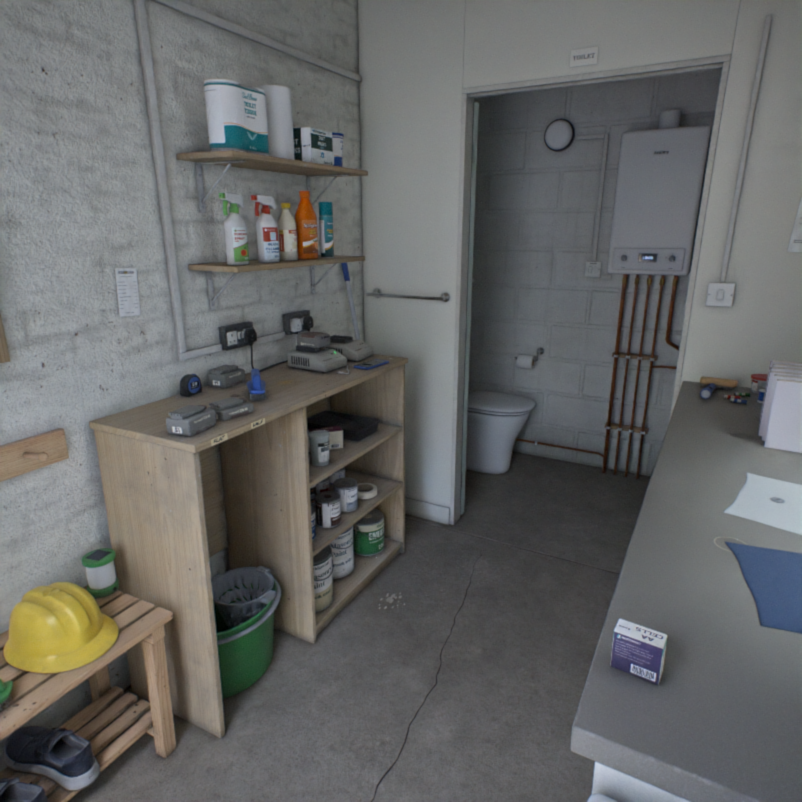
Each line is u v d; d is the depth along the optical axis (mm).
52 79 1551
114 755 1651
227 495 2236
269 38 2169
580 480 3624
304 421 1970
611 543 2914
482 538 2954
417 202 2728
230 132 1829
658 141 2967
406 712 1913
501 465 3694
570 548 2869
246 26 2096
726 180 2156
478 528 3051
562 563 2741
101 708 1813
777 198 2101
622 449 3721
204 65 1958
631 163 3045
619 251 3165
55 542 1722
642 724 741
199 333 2084
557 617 2369
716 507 1298
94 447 1785
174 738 1779
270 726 1864
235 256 1948
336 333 2827
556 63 2318
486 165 3676
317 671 2085
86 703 1896
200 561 1658
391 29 2588
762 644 882
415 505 3150
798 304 2149
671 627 915
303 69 2384
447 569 2689
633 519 3151
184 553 1683
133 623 1640
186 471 1589
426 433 3020
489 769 1721
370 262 2923
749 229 2160
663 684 804
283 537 2150
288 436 2014
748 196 2137
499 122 3578
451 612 2395
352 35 2633
